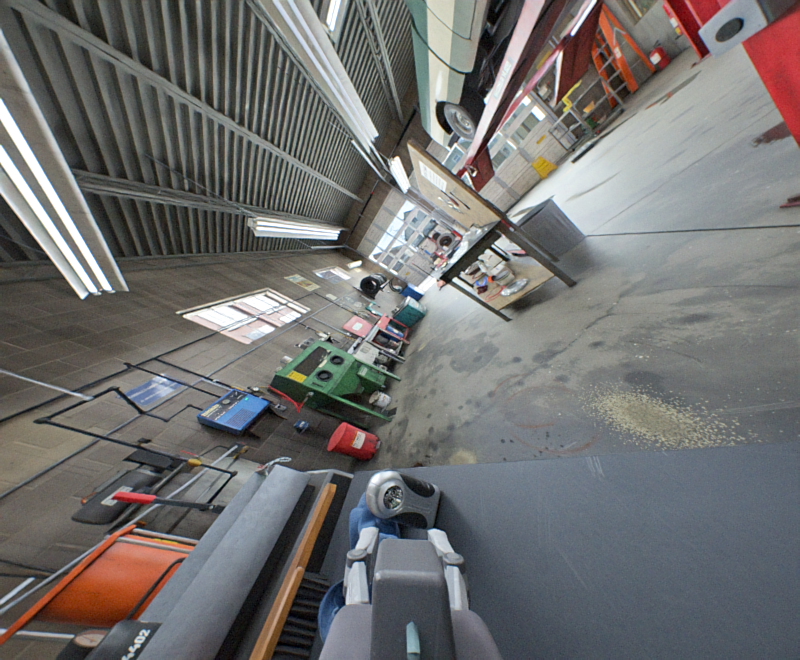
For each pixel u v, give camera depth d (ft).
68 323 5.837
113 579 1.944
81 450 4.293
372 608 0.169
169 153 7.230
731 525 0.348
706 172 3.945
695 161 4.382
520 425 3.313
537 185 16.054
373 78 12.090
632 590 0.376
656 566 0.374
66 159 5.636
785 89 1.910
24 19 4.094
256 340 8.856
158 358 6.233
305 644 0.800
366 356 9.466
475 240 4.601
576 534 0.475
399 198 20.140
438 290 17.909
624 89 13.376
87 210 3.672
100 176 6.267
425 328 12.310
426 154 3.457
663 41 10.708
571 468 0.565
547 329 4.338
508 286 5.744
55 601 1.760
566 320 4.101
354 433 6.482
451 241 9.668
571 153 14.512
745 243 2.646
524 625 0.443
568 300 4.452
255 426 6.361
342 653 0.166
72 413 4.636
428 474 0.953
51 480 3.881
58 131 5.300
